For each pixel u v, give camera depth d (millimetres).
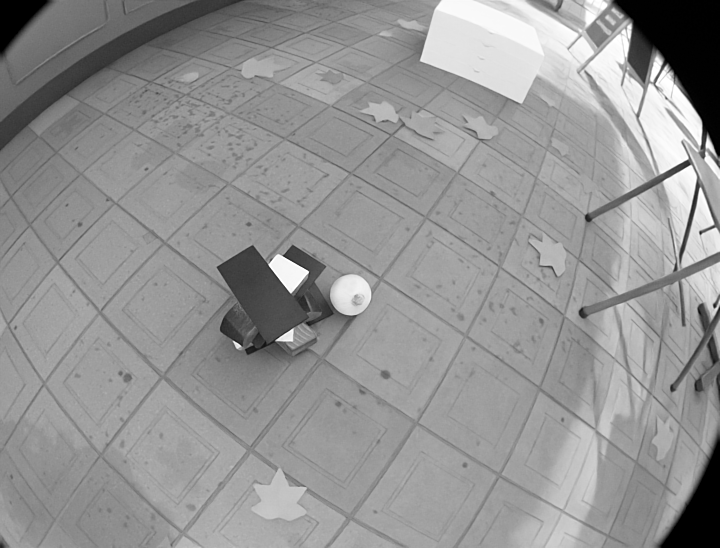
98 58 1005
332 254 761
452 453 612
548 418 653
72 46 855
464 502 572
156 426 581
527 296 769
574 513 558
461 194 879
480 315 736
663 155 1327
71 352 613
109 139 870
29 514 445
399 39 1265
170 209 776
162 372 624
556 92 1290
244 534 519
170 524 508
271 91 995
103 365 613
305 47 1148
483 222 846
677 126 1780
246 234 763
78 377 594
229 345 660
